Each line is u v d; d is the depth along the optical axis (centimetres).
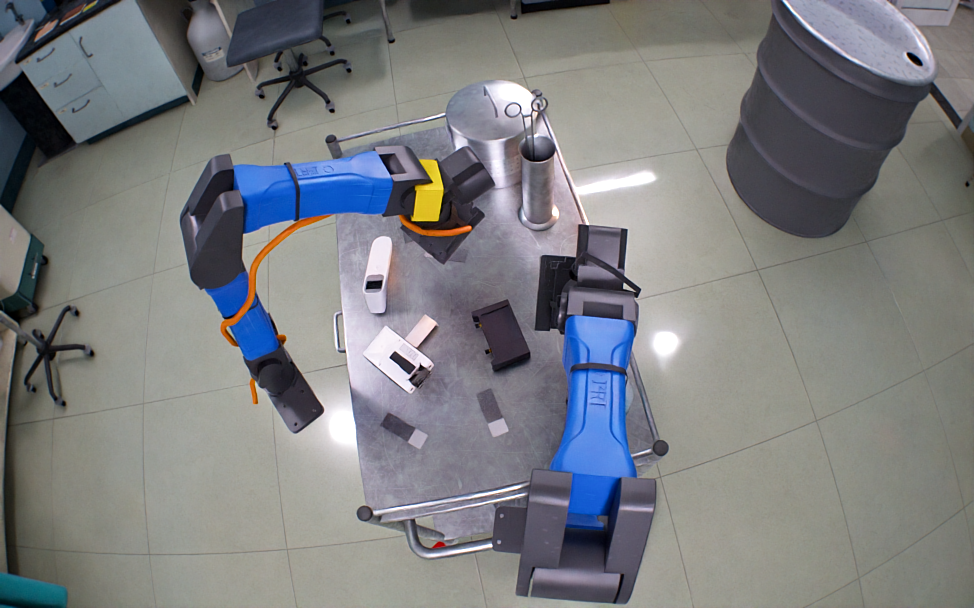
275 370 79.1
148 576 149.2
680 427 163.8
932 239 185.4
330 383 180.8
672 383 170.8
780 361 169.9
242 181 54.0
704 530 147.4
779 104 156.7
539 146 88.5
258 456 170.0
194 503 162.7
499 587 145.9
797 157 162.8
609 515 39.7
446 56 255.2
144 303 203.5
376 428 84.8
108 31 199.8
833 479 148.1
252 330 71.5
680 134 219.9
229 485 165.5
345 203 62.2
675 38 252.2
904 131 144.3
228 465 168.9
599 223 201.6
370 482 80.7
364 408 86.5
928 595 119.3
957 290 172.6
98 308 205.0
